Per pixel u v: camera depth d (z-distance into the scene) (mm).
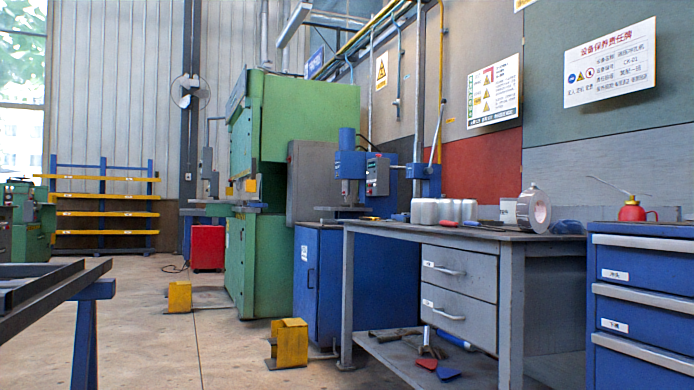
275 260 3722
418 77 3166
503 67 2353
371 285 2930
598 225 1217
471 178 2710
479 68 2666
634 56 1671
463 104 2808
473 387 1858
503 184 2440
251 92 3633
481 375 1994
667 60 1632
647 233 1089
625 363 1138
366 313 2916
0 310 823
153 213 7766
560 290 1430
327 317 2824
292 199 3563
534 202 1430
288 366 2544
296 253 3310
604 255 1202
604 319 1196
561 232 1444
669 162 1615
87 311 1460
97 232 7467
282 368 2531
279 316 3729
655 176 1661
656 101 1665
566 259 1440
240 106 4968
